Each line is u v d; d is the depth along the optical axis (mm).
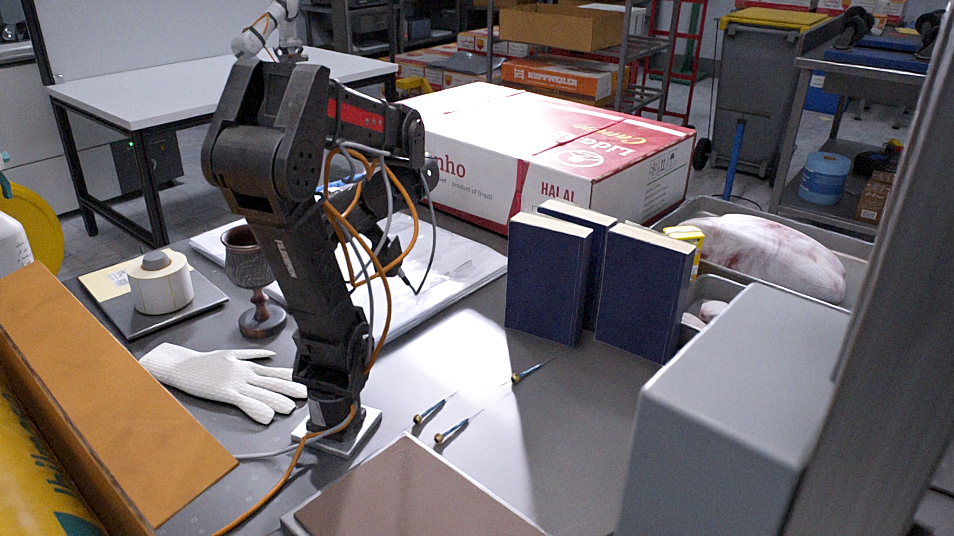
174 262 981
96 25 2886
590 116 1395
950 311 203
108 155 3344
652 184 1237
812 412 285
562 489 701
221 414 799
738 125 3081
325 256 635
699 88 6015
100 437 539
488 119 1364
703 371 311
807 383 303
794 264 1019
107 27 2925
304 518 617
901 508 233
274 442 758
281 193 533
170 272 953
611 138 1258
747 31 3526
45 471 565
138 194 3600
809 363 317
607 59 4217
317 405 729
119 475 504
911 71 2504
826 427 244
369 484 656
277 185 526
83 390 588
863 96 3009
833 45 2671
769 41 3528
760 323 348
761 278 1060
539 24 3422
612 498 691
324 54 3423
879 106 5567
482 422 794
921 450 222
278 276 635
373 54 7246
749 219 1106
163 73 3001
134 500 483
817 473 252
